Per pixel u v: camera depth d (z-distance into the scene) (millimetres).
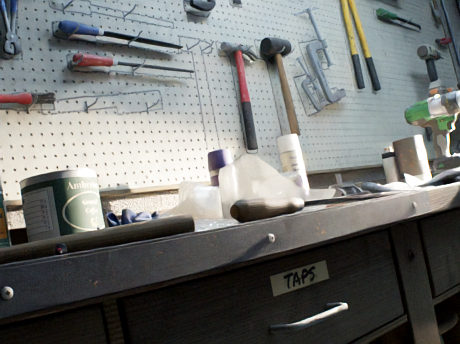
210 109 1585
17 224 1151
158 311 534
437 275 931
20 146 1167
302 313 674
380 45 2387
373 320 773
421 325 861
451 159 1325
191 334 555
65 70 1285
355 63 2157
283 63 1870
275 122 1770
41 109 1220
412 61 2578
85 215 1029
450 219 1011
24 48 1221
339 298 731
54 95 1217
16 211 1156
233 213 677
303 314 675
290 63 1897
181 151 1477
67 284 440
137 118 1401
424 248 926
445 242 978
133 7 1471
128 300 515
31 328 444
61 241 592
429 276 922
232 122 1635
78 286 446
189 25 1603
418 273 887
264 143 1712
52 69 1262
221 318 586
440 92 2404
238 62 1673
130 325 510
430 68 2450
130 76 1415
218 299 589
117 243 617
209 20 1666
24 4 1243
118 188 1317
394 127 2303
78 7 1348
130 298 517
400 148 1599
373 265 802
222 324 585
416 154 1580
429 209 887
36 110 1211
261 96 1752
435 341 883
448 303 1518
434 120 1367
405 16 2648
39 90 1227
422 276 894
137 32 1462
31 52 1232
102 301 464
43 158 1199
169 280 514
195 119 1537
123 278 477
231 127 1628
